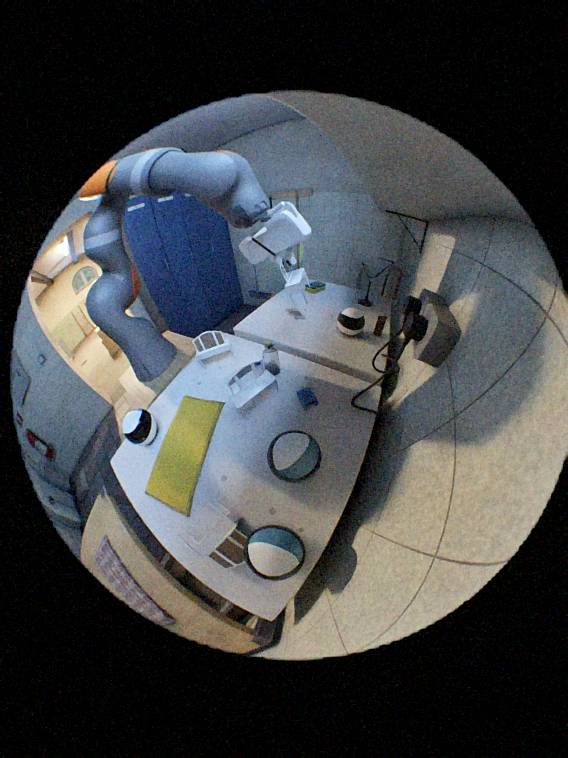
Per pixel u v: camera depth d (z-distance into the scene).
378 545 0.137
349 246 1.239
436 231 0.258
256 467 0.295
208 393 0.410
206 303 1.747
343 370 0.479
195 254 1.308
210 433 0.335
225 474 0.284
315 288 0.736
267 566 0.125
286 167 0.801
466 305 0.149
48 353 0.425
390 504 0.181
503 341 0.077
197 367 0.472
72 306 2.128
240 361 0.479
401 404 0.338
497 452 0.059
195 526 0.208
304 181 0.885
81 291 2.274
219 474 0.283
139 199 0.494
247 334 0.576
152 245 0.870
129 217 0.534
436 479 0.120
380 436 0.398
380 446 0.362
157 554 0.506
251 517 0.232
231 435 0.338
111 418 1.204
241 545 0.183
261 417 0.366
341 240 1.227
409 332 0.225
